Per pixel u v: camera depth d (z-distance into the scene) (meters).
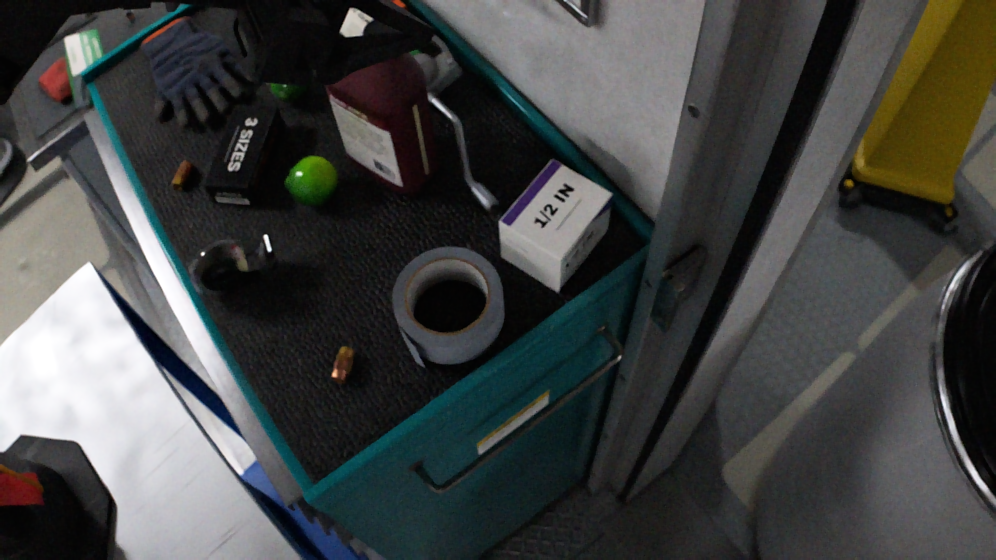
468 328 0.756
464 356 0.774
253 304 0.819
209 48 0.974
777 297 1.914
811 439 1.233
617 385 1.109
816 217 0.784
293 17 0.314
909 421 0.886
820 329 1.873
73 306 0.815
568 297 0.820
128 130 0.939
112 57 0.991
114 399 0.763
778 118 0.562
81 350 0.789
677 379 1.014
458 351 0.759
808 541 1.229
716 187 0.692
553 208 0.786
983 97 1.598
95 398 0.763
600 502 1.692
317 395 0.773
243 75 0.963
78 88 1.016
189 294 0.830
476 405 0.809
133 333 0.799
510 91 0.927
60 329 0.801
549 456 1.241
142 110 0.954
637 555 1.633
